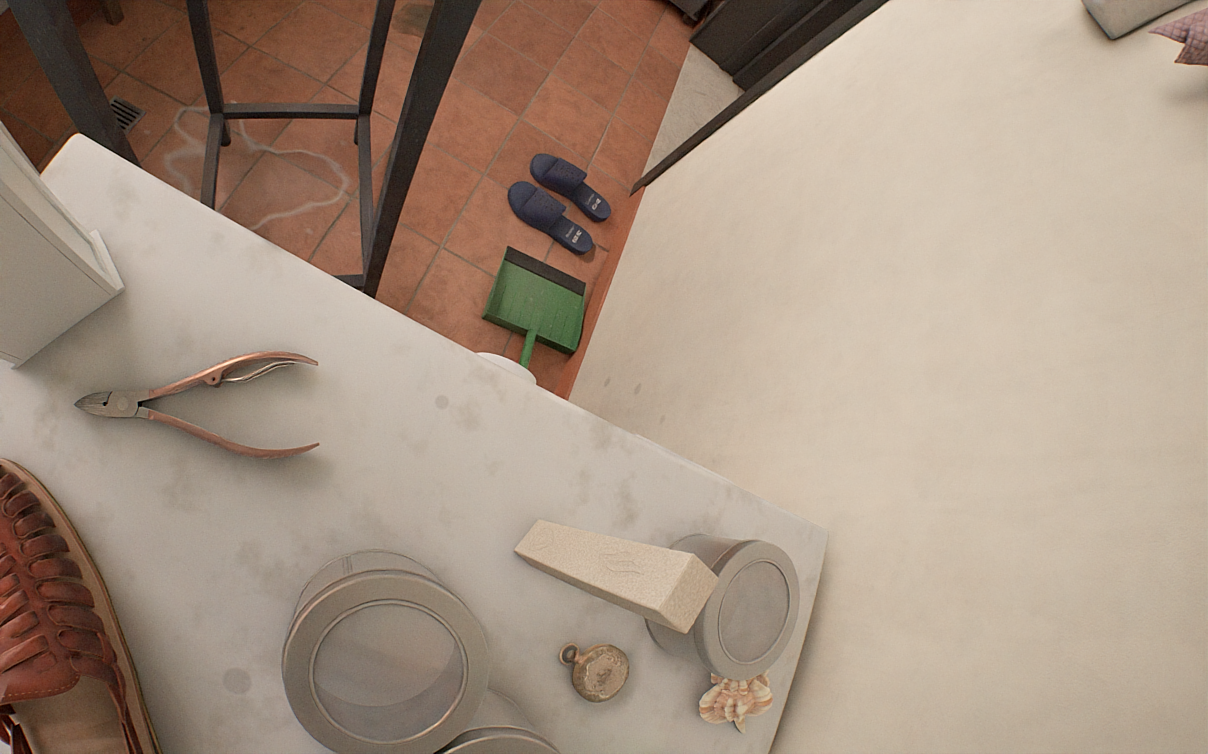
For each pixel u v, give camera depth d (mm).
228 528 184
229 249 207
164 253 191
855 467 418
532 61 1428
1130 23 238
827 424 473
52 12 191
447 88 1261
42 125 726
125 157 375
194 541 175
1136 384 210
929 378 385
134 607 154
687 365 773
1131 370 216
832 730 296
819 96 768
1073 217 292
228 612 174
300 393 212
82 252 143
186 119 914
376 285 933
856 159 610
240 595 179
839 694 311
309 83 1077
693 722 267
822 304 560
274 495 197
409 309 1096
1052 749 157
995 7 433
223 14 987
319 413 214
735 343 687
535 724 225
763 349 625
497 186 1268
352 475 216
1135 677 137
